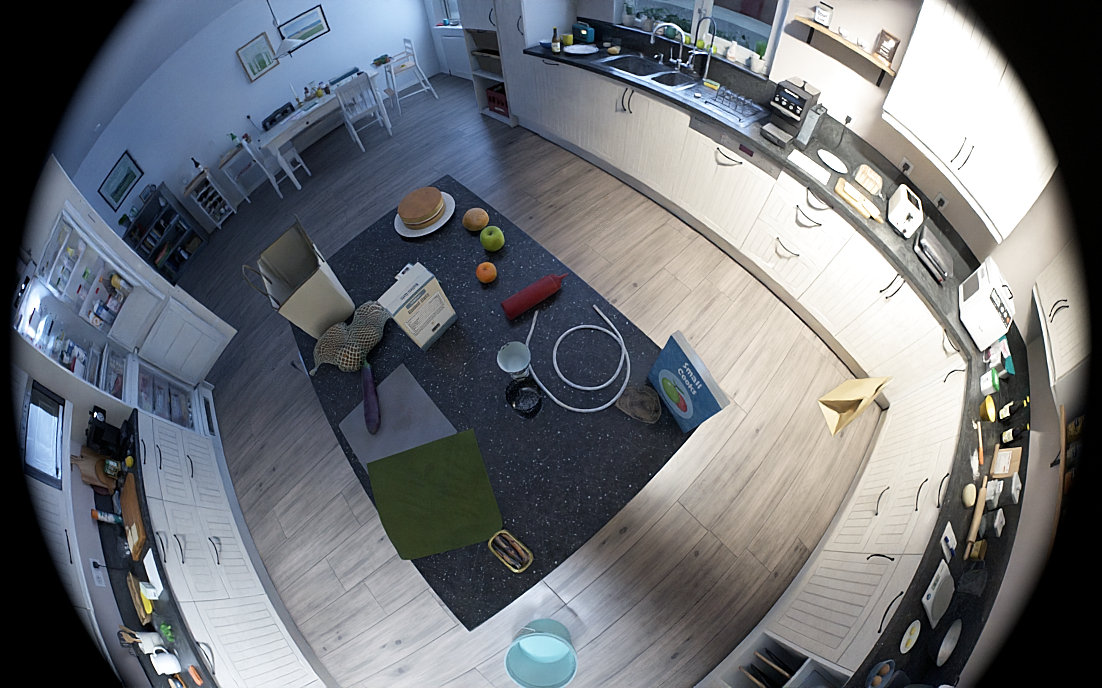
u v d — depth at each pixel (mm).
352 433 816
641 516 1495
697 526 1446
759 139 1313
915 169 908
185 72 1207
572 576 1393
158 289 1130
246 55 1751
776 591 1229
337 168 2953
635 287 2029
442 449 791
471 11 1908
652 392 825
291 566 1383
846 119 1102
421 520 720
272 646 880
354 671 1117
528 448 786
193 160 2107
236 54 1633
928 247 894
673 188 2033
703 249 2136
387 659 1178
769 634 969
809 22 769
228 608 816
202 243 2739
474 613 622
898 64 587
